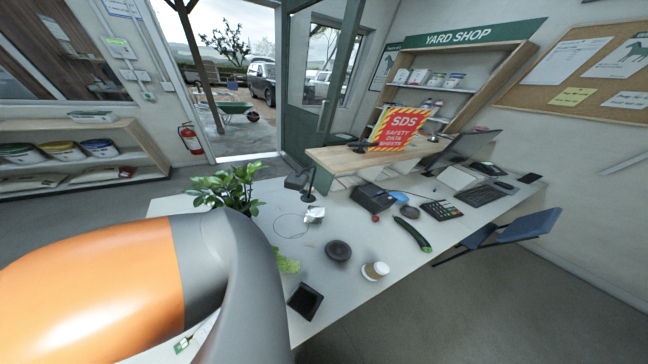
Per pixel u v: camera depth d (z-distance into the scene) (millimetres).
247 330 79
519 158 1378
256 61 7180
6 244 1148
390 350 851
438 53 1588
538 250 1442
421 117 851
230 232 130
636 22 878
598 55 984
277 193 906
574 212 1228
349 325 924
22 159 1318
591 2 962
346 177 1087
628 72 927
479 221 847
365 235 708
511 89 1298
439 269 1258
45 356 74
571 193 1214
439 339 905
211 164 2318
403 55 1712
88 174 1616
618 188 1059
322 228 721
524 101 1262
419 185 1109
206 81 2731
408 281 1160
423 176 1227
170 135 1857
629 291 1135
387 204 767
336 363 796
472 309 1044
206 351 69
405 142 980
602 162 1078
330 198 908
